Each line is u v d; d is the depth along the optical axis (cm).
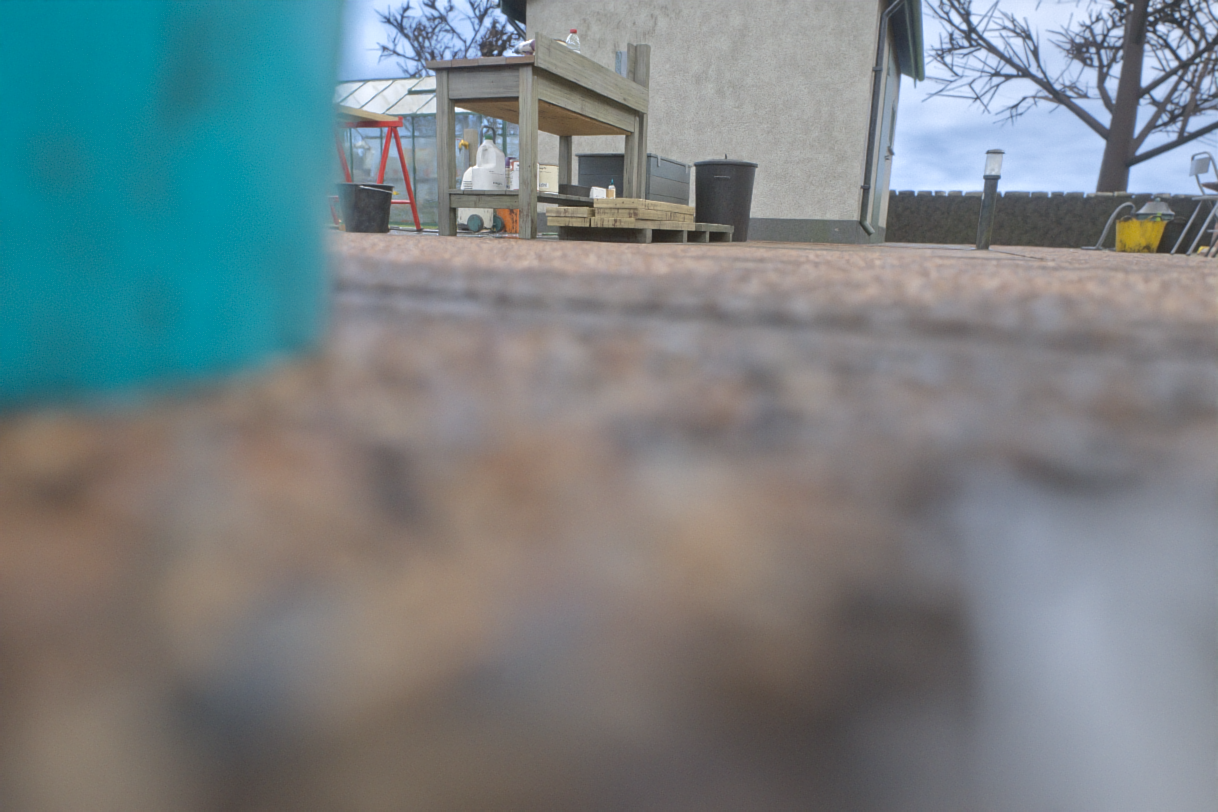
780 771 9.2
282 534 14.3
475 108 409.6
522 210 385.5
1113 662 10.2
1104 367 37.8
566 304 64.9
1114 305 76.4
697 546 15.0
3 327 20.9
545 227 813.9
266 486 17.4
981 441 22.9
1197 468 20.6
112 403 23.9
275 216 28.4
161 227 23.8
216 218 25.6
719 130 728.2
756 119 713.7
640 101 489.9
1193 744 8.7
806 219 713.2
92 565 13.0
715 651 10.8
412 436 21.9
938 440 24.7
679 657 11.3
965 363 37.1
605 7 746.0
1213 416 27.0
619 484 17.6
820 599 12.7
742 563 13.8
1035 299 81.8
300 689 10.1
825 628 12.3
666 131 747.2
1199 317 66.0
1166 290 104.7
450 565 13.0
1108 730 8.8
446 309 53.9
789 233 721.3
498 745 8.6
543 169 412.4
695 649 11.3
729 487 17.8
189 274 25.1
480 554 13.5
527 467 18.9
